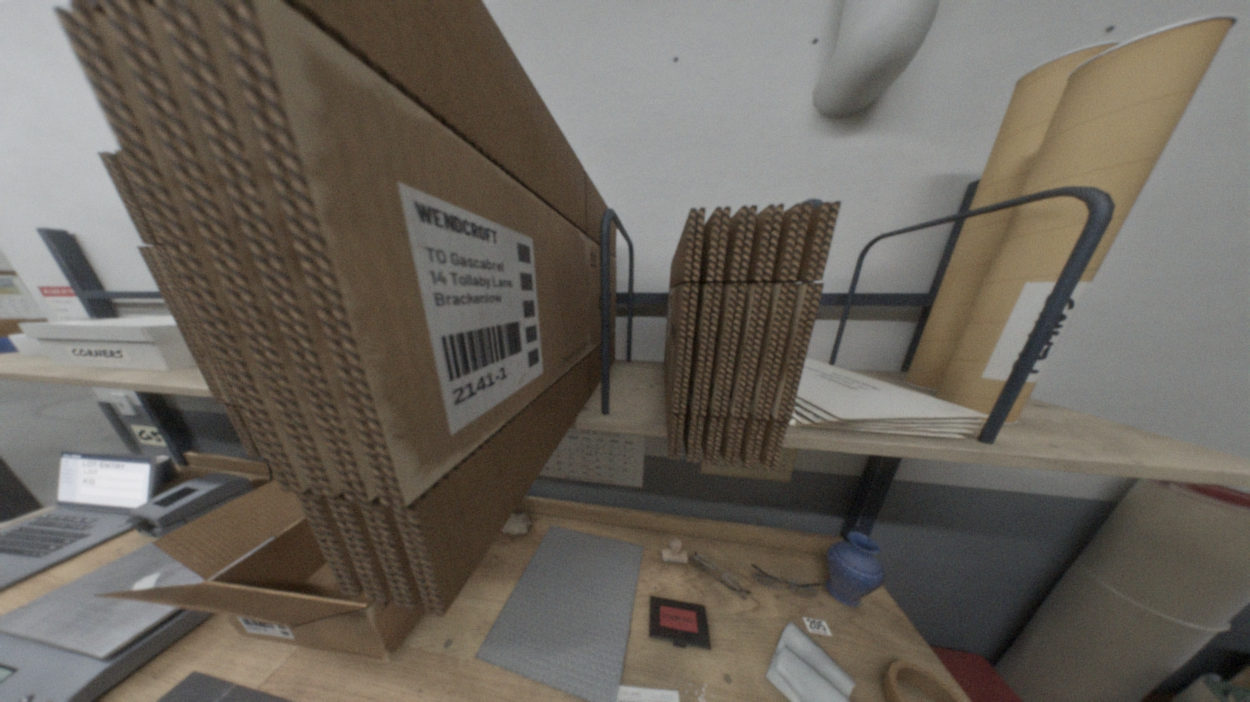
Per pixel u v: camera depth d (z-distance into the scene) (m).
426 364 0.106
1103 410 0.519
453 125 0.112
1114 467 0.242
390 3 0.085
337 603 0.441
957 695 0.451
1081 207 0.246
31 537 0.717
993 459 0.257
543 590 0.605
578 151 0.530
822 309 0.545
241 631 0.514
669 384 0.301
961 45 0.405
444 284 0.112
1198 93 0.382
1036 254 0.268
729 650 0.507
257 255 0.076
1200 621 0.460
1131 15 0.371
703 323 0.197
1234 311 0.446
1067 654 0.572
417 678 0.469
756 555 0.690
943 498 0.624
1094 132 0.236
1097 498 0.570
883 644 0.516
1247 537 0.419
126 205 0.179
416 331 0.101
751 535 0.707
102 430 1.732
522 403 0.185
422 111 0.098
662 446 0.705
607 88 0.492
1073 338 0.492
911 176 0.460
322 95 0.070
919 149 0.448
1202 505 0.443
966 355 0.318
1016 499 0.598
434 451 0.112
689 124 0.488
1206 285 0.442
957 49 0.407
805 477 0.665
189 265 0.081
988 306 0.300
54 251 0.793
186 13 0.059
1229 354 0.463
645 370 0.518
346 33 0.074
